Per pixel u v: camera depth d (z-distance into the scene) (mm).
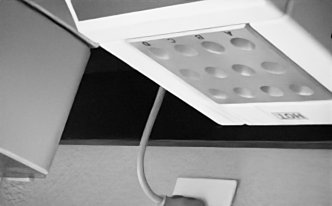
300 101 609
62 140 954
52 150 731
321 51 519
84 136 924
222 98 655
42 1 726
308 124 697
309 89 593
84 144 938
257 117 673
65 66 742
